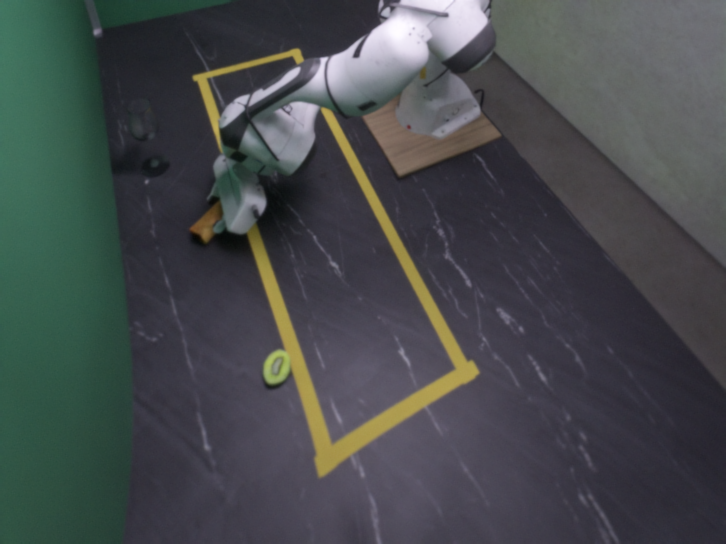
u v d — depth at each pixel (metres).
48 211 0.606
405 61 0.819
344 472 0.825
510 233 1.164
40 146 0.639
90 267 0.756
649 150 2.193
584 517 0.818
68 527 0.574
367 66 0.835
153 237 1.104
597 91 2.367
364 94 0.852
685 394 0.942
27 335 0.477
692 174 2.040
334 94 0.871
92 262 0.776
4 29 0.608
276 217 1.160
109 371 0.749
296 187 1.224
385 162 1.296
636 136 2.235
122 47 1.579
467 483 0.825
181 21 1.698
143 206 1.161
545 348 0.979
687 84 1.969
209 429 0.856
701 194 2.025
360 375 0.924
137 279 1.033
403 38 0.826
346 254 1.101
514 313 1.026
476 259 1.111
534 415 0.895
